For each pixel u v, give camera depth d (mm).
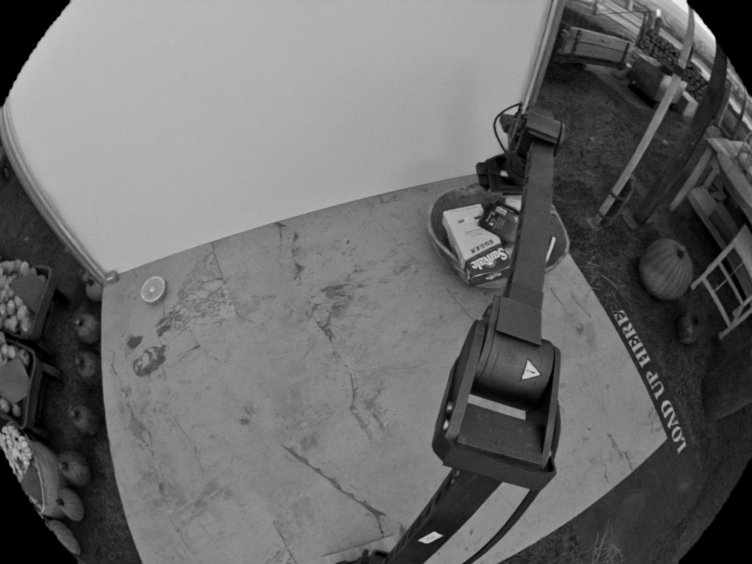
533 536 556
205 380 714
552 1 593
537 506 592
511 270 371
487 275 702
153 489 570
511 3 599
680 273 1528
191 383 708
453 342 786
